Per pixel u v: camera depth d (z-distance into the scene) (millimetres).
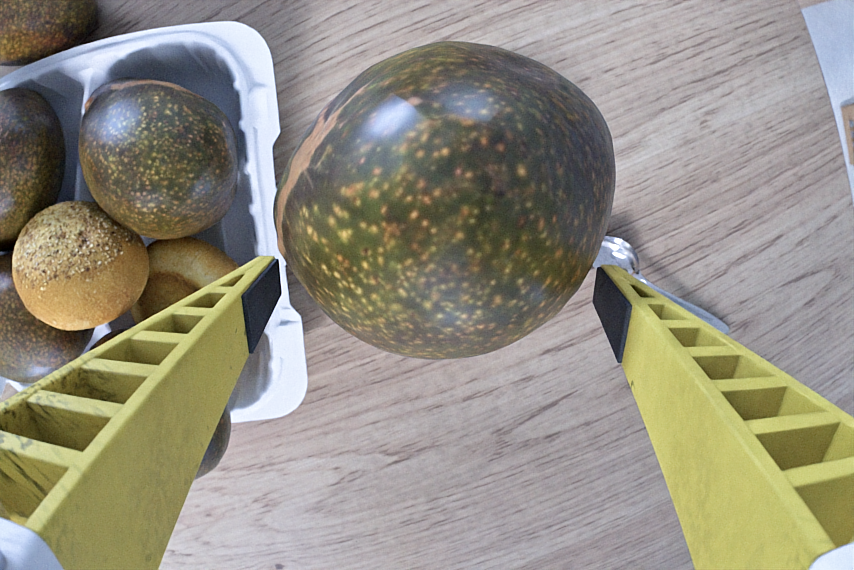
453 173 94
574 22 266
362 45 268
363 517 343
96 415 63
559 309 118
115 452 58
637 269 293
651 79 274
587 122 106
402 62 107
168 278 255
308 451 328
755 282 306
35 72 228
